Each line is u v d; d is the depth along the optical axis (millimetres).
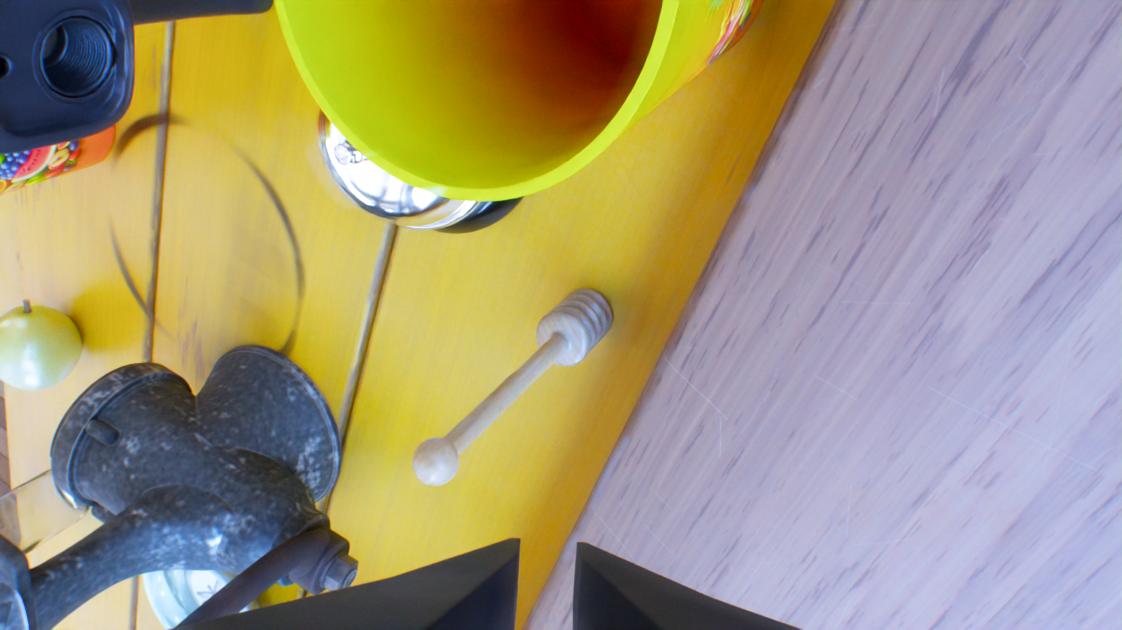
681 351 222
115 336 428
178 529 313
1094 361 177
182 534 314
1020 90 164
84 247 411
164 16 260
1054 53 159
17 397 502
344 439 383
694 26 136
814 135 186
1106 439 181
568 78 216
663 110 250
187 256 377
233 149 338
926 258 184
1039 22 159
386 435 361
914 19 168
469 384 327
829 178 188
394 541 386
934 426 198
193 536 315
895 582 219
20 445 524
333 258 335
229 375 365
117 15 183
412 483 365
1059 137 164
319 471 372
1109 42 155
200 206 360
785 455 219
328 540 325
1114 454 182
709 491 235
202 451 331
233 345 386
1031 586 202
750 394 217
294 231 340
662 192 260
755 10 215
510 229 291
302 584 322
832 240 193
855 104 179
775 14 226
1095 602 196
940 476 202
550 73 213
